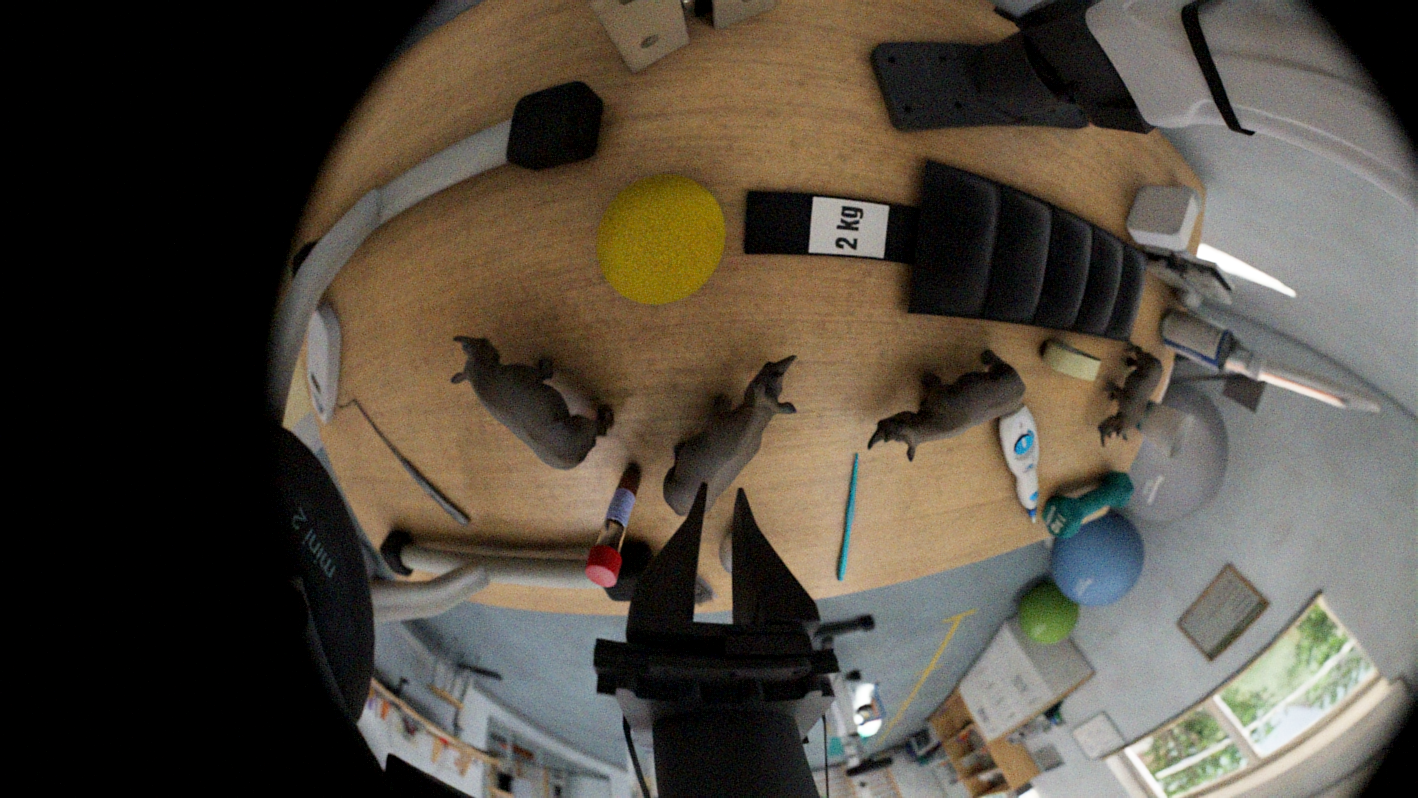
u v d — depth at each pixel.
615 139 0.121
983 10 0.128
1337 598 0.465
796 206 0.180
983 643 2.800
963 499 0.368
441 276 0.096
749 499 0.274
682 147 0.141
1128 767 1.519
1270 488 1.033
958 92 0.161
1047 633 2.037
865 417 0.275
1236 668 0.971
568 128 0.084
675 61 0.107
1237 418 1.252
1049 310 0.262
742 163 0.160
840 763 4.776
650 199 0.108
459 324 0.119
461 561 0.158
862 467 0.298
